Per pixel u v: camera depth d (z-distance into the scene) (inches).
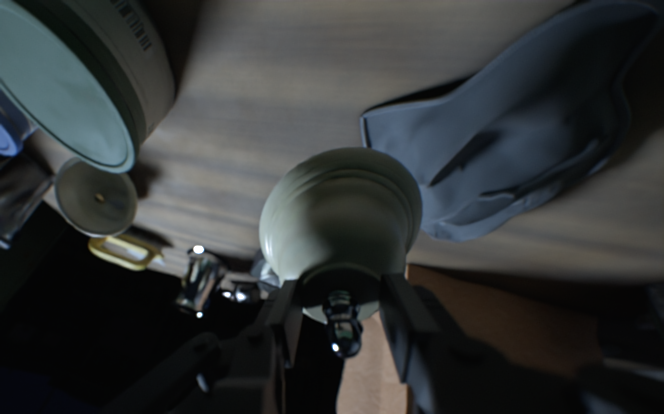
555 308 10.49
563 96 4.09
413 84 5.20
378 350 12.56
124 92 5.18
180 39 5.80
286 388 133.48
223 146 8.35
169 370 2.31
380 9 4.38
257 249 14.77
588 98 4.31
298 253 3.78
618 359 13.27
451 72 4.84
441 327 2.16
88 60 4.33
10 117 7.03
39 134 11.02
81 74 4.54
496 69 4.45
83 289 169.34
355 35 4.79
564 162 4.86
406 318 2.19
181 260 21.45
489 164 5.50
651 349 11.43
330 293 3.50
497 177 5.48
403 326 2.21
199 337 2.63
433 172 5.65
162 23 5.62
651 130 4.71
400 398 9.07
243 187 9.97
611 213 6.36
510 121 4.55
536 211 6.95
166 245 19.14
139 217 15.89
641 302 8.90
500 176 5.44
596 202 6.23
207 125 7.77
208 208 12.27
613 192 5.89
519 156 5.14
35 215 27.58
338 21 4.68
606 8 3.53
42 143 11.60
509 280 10.08
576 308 10.39
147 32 5.44
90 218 11.81
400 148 6.07
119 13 4.90
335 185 4.18
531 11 3.89
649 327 9.48
